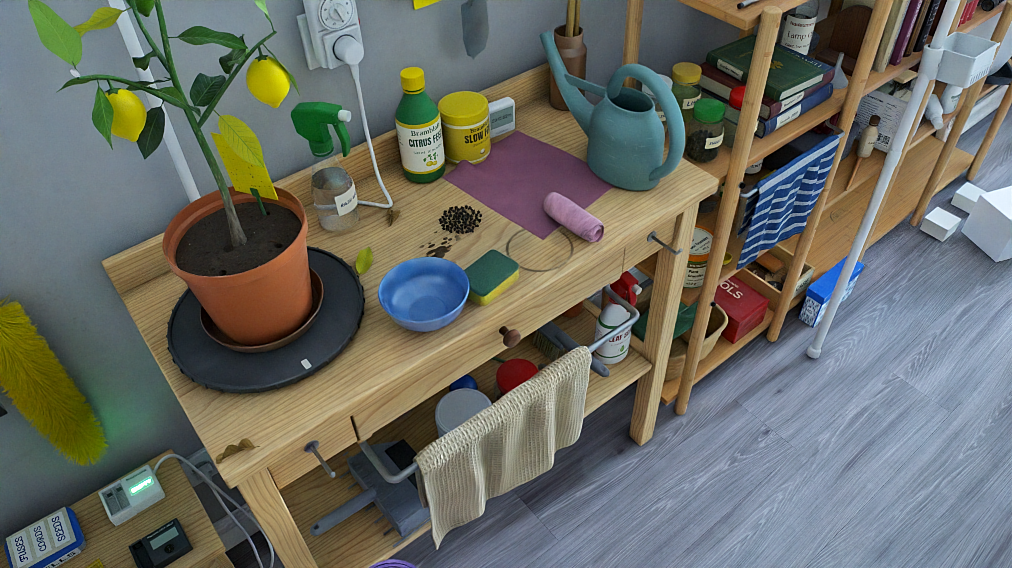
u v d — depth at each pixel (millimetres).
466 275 1008
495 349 1135
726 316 1835
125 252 1050
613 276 1244
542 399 1162
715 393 1883
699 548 1593
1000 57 2054
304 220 908
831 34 1704
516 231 1145
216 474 1482
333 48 1067
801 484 1692
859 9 1526
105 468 1287
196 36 725
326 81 1144
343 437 1016
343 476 1389
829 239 2192
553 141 1313
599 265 1194
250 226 940
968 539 1577
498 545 1615
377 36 1157
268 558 1606
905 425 1793
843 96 1511
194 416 916
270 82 762
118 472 1311
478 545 1616
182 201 1099
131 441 1292
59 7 850
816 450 1754
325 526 1256
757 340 2002
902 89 1819
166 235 901
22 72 863
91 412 1202
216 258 898
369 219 1176
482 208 1187
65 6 854
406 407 1069
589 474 1732
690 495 1684
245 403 929
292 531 1042
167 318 1037
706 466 1735
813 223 1693
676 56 1688
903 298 2093
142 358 1209
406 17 1171
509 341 1090
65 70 893
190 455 1404
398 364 966
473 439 1096
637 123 1132
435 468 1069
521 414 1146
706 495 1682
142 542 1176
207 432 899
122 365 1191
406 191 1224
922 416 1809
